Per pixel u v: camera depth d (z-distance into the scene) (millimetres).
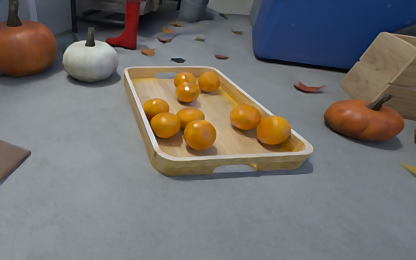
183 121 485
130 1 882
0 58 658
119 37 999
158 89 686
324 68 880
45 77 749
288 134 450
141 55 948
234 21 1568
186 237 327
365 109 503
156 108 502
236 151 470
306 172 436
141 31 1275
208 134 435
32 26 704
